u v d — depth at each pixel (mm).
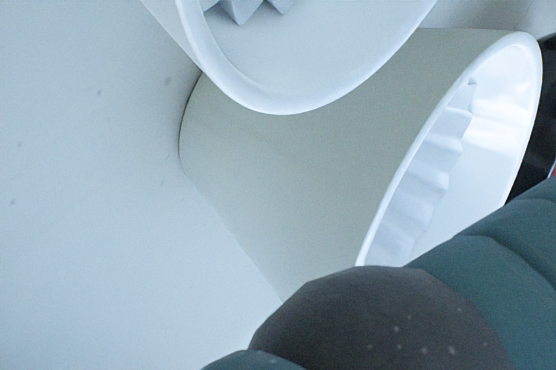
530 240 75
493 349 67
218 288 347
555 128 405
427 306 67
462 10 427
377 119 231
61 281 265
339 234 229
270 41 174
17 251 243
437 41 246
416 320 66
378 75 240
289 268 247
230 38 165
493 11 462
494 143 309
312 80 171
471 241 75
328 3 188
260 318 390
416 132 223
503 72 286
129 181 271
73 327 280
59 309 270
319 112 243
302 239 239
